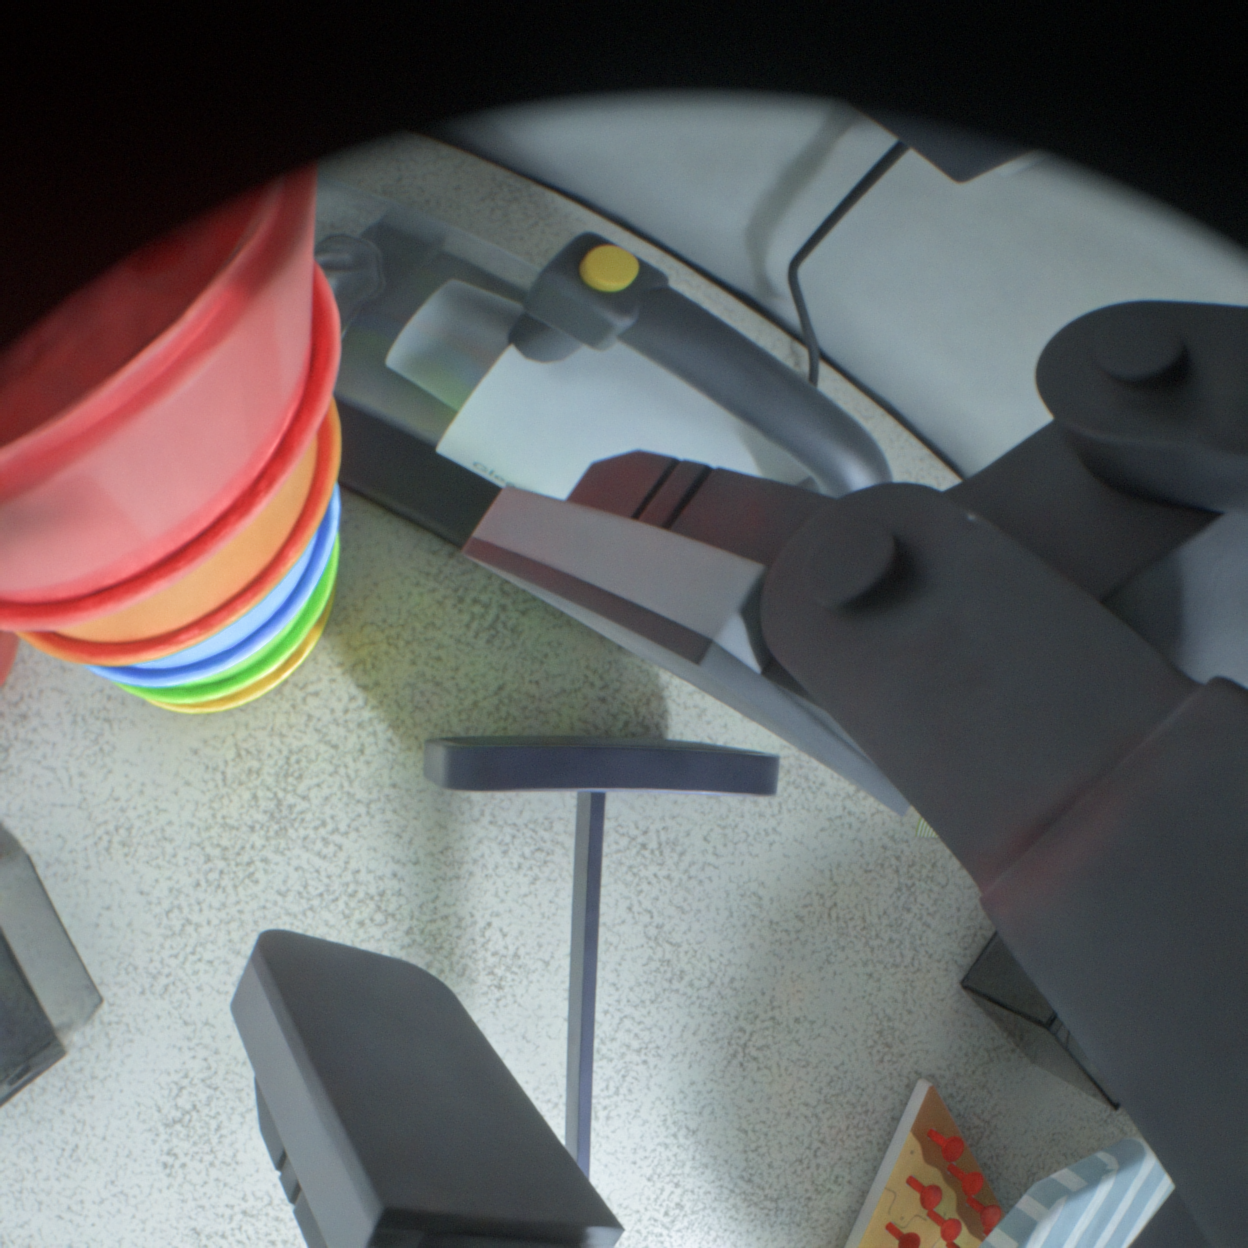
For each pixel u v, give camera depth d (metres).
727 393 0.217
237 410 0.077
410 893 0.403
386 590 0.340
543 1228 0.071
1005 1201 0.604
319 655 0.342
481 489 0.323
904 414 0.378
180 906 0.366
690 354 0.205
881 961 0.501
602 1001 0.457
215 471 0.090
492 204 0.255
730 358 0.206
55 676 0.298
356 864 0.389
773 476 0.283
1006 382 0.307
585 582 0.053
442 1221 0.064
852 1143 0.543
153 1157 0.405
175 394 0.059
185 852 0.357
